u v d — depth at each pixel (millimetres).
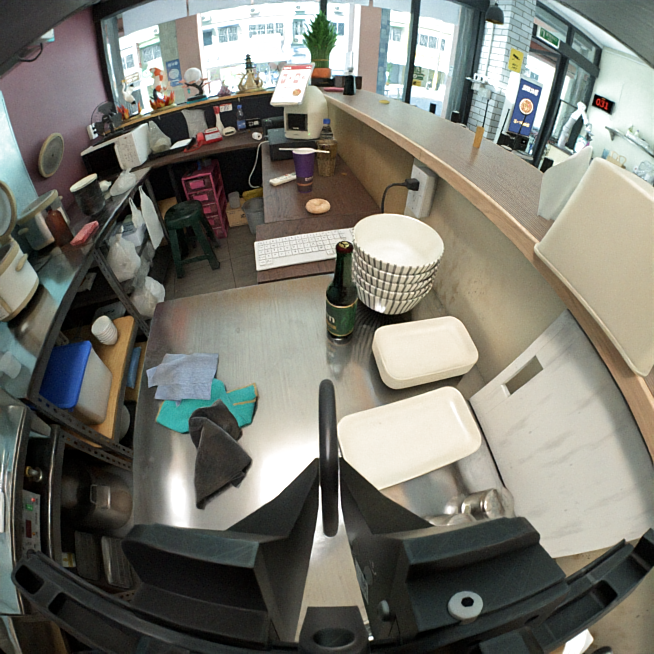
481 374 564
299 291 693
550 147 2607
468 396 517
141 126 1390
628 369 197
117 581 542
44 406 509
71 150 1123
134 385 1201
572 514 247
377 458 435
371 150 951
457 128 817
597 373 260
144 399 487
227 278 1884
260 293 687
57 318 644
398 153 753
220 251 2087
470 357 525
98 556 582
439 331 575
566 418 300
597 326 242
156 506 355
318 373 550
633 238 172
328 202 998
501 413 425
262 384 529
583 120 2280
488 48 1606
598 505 212
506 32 1307
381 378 545
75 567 508
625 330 198
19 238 785
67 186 1159
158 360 550
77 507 582
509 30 1273
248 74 1614
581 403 279
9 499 248
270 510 65
